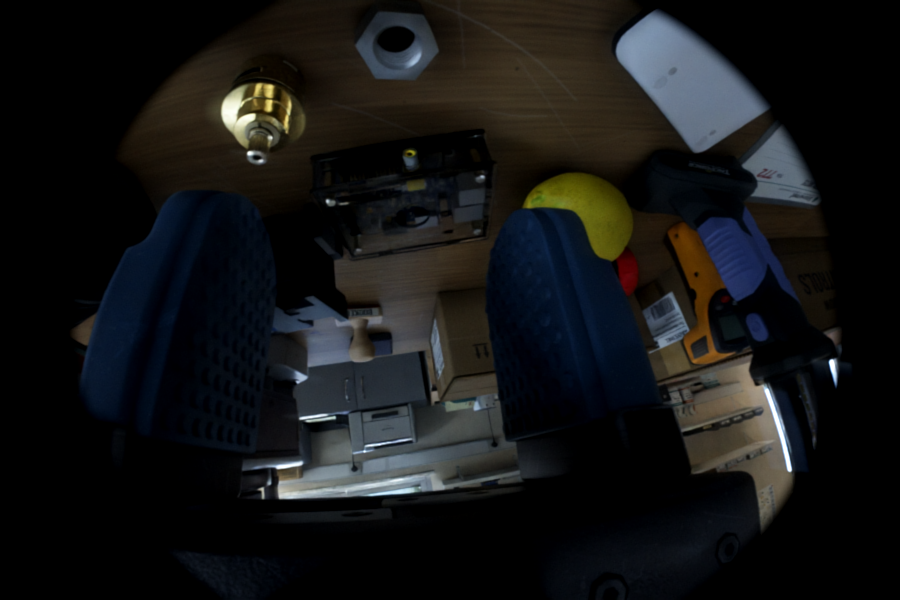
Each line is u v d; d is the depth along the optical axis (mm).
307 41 126
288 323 226
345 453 2211
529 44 145
